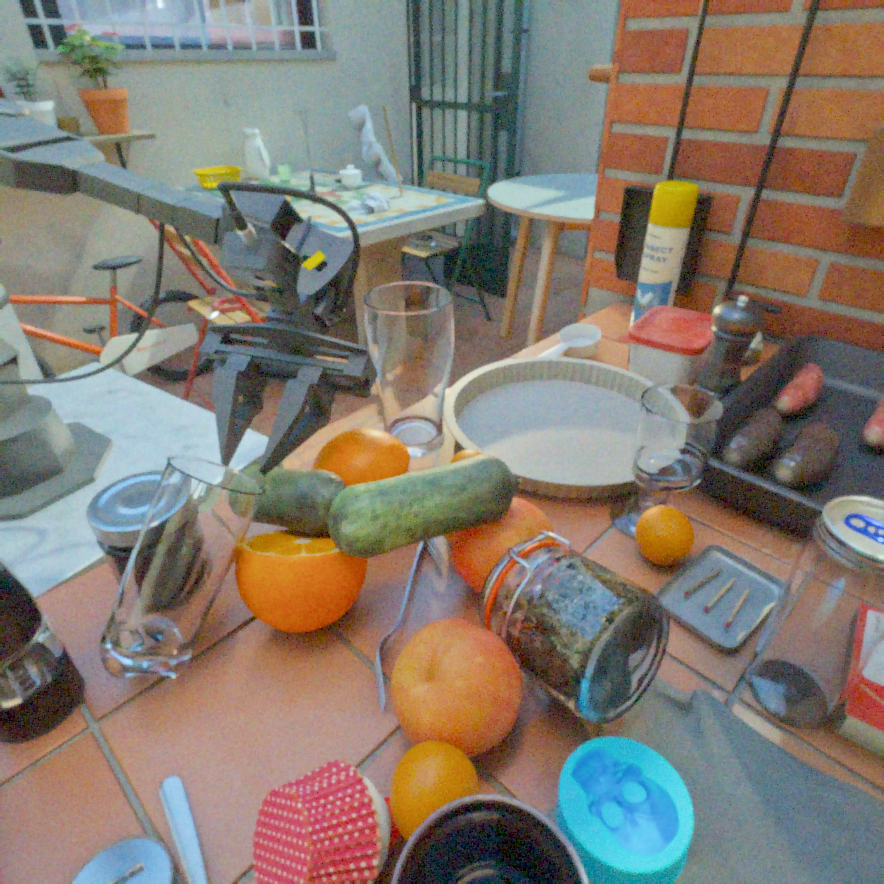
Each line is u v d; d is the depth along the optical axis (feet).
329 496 1.443
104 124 7.281
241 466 2.498
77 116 7.485
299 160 9.921
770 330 2.966
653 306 2.917
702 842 1.086
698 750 1.229
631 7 2.816
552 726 1.282
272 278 1.390
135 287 8.796
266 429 7.498
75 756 1.231
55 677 1.253
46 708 1.249
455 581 1.636
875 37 2.263
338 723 1.290
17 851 1.084
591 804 1.071
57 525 2.186
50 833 1.109
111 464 2.510
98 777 1.195
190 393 8.302
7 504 2.243
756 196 2.650
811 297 2.787
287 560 1.311
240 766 1.212
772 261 2.834
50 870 1.059
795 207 2.676
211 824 1.121
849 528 1.076
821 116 2.474
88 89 7.343
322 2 9.366
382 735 1.267
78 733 1.279
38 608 1.218
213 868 1.061
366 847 0.942
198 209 1.684
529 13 12.227
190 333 8.294
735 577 1.640
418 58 10.677
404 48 10.558
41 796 1.165
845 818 1.106
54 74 7.160
